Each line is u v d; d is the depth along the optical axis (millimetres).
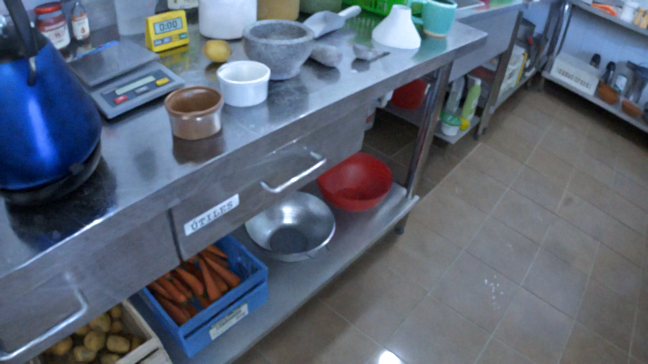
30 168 350
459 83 2489
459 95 2198
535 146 2378
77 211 404
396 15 880
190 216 540
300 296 1156
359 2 1110
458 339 1288
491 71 2333
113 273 466
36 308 379
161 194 459
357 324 1315
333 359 1202
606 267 1590
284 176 676
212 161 504
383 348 1247
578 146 2469
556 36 2769
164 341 974
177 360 936
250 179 608
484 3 1555
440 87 1239
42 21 683
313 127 646
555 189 2039
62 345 789
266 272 1040
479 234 1713
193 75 688
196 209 543
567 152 2379
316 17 925
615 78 3006
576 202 1966
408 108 2247
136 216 442
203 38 837
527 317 1369
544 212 1873
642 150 2600
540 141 2439
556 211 1892
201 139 537
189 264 1143
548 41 3338
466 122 2149
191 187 496
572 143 2488
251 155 560
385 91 777
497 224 1774
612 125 2862
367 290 1433
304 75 723
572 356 1220
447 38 1008
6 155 334
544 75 2983
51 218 388
